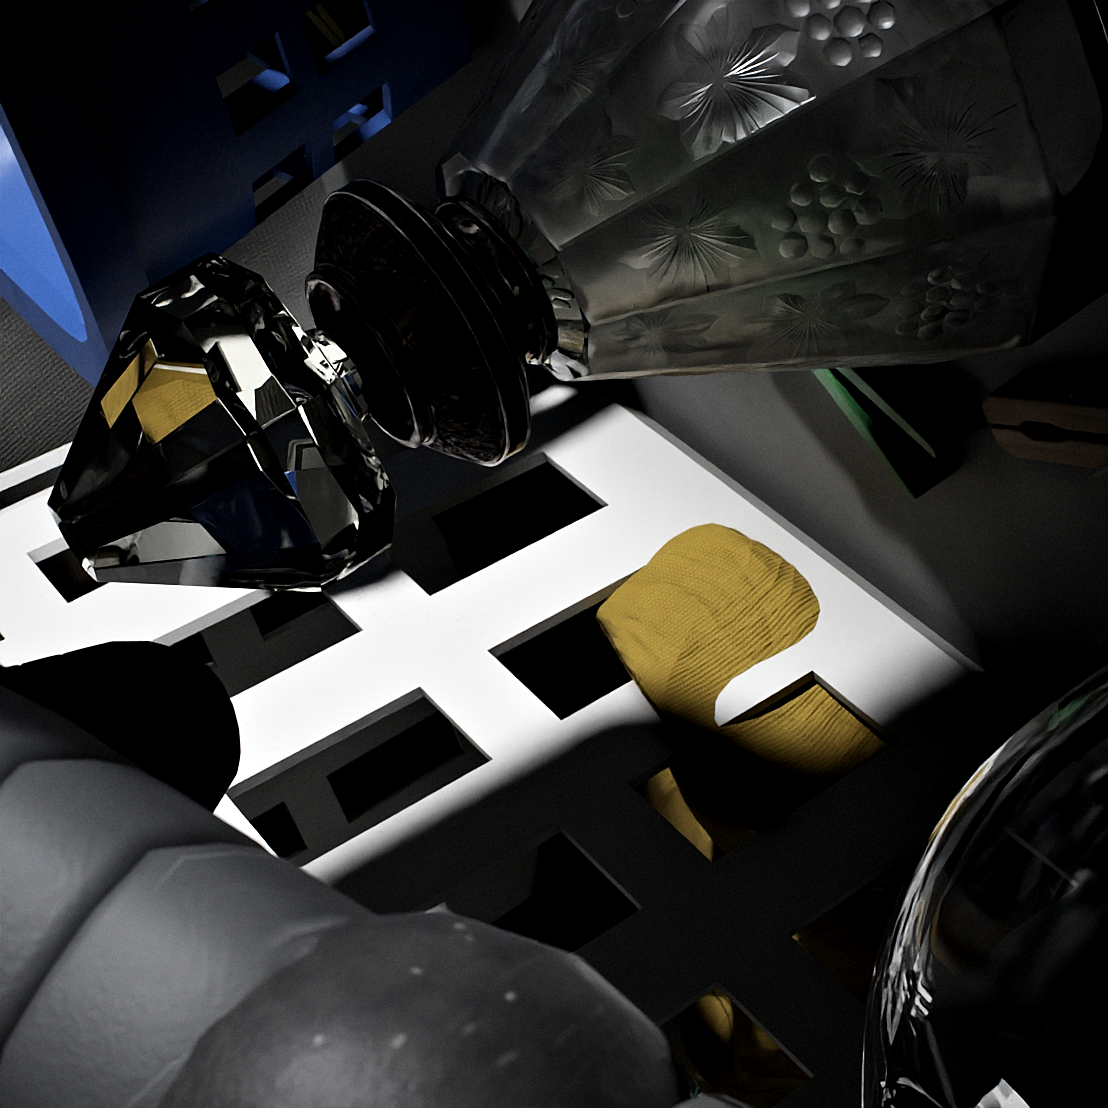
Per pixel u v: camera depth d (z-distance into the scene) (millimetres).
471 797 443
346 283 288
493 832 435
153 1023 75
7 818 80
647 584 483
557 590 487
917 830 423
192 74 433
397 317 283
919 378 409
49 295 493
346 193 290
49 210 414
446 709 462
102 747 89
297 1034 72
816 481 479
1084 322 355
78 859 79
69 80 414
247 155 453
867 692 452
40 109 403
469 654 474
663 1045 79
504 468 522
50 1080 75
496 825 436
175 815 83
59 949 78
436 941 77
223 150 447
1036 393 365
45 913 78
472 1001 73
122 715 138
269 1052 72
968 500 425
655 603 476
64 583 770
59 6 406
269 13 439
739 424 497
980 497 420
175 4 423
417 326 282
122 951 77
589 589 486
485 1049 72
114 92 422
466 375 284
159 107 431
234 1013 75
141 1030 75
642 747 448
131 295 438
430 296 280
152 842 80
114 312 437
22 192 530
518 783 444
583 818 435
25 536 530
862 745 450
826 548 495
